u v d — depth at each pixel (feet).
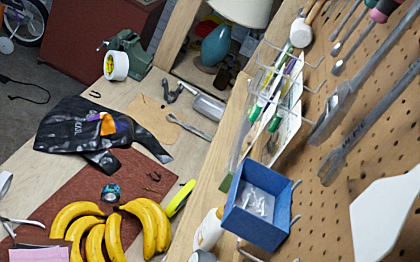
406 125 1.327
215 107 5.583
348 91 1.579
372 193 1.056
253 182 2.136
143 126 4.588
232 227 1.816
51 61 9.296
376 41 2.010
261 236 1.805
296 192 1.980
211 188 2.919
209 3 5.631
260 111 2.630
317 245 1.490
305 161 2.087
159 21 9.722
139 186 3.865
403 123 1.352
